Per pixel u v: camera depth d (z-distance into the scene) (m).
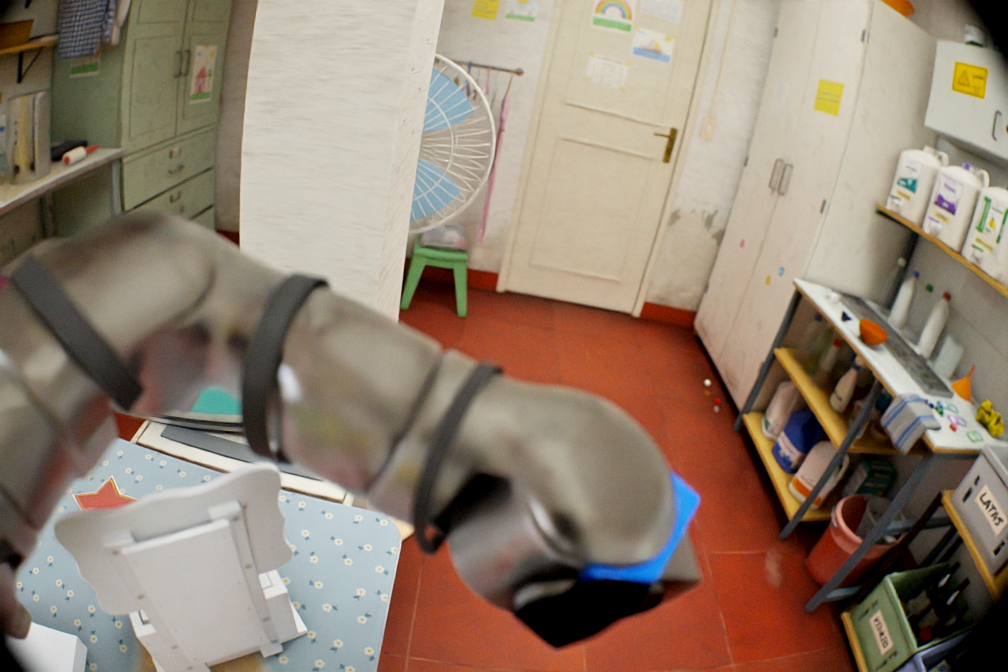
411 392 0.171
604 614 0.154
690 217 2.708
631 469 0.178
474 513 0.186
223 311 0.170
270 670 0.304
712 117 2.425
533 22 2.269
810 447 1.724
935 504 0.989
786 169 2.032
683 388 2.416
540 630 0.174
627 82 2.408
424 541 0.187
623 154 2.593
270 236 0.638
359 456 0.166
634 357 2.596
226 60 2.363
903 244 1.746
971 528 0.824
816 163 1.782
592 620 0.156
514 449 0.172
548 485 0.163
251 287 0.180
